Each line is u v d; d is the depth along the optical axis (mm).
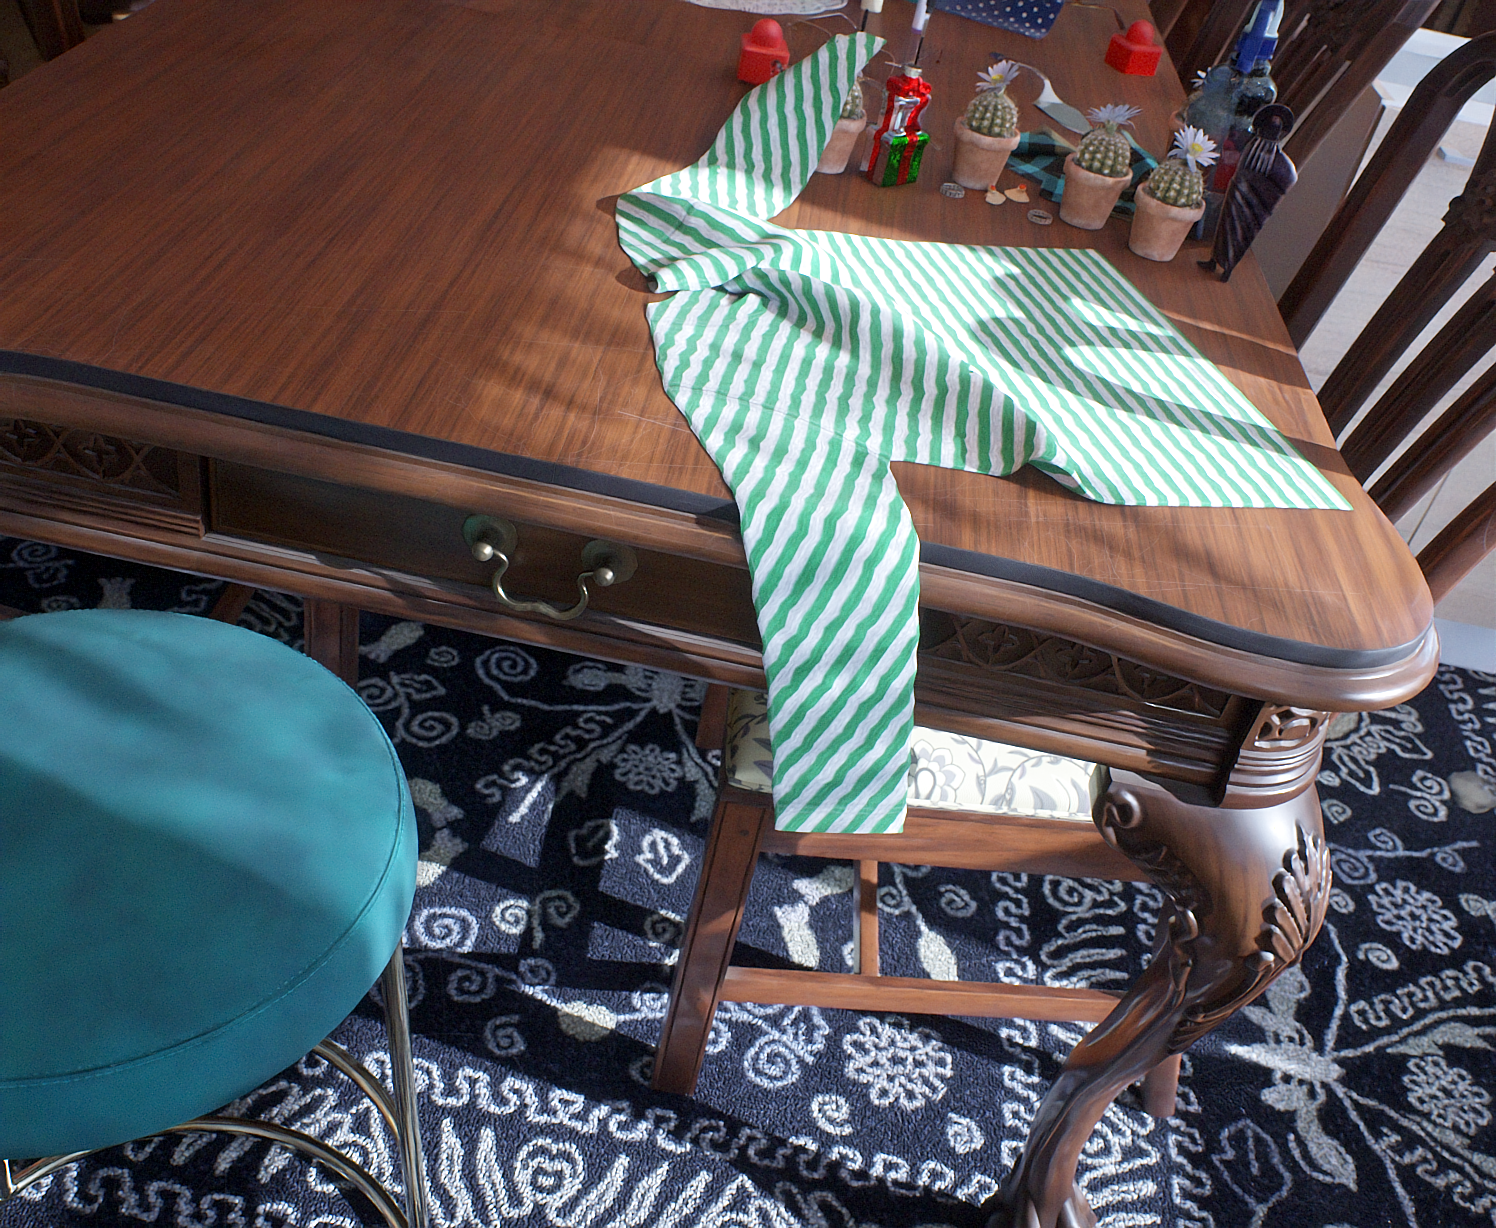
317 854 736
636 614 931
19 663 801
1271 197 1205
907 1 1818
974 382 974
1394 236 1816
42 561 1867
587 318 995
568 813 1678
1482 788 2013
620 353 964
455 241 1054
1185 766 937
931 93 1534
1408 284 1245
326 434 850
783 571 849
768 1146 1383
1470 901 1826
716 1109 1405
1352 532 944
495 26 1458
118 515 923
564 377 926
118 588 1851
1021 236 1255
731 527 854
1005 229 1261
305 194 1073
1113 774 943
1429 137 1290
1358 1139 1508
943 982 1361
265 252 990
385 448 853
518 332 962
